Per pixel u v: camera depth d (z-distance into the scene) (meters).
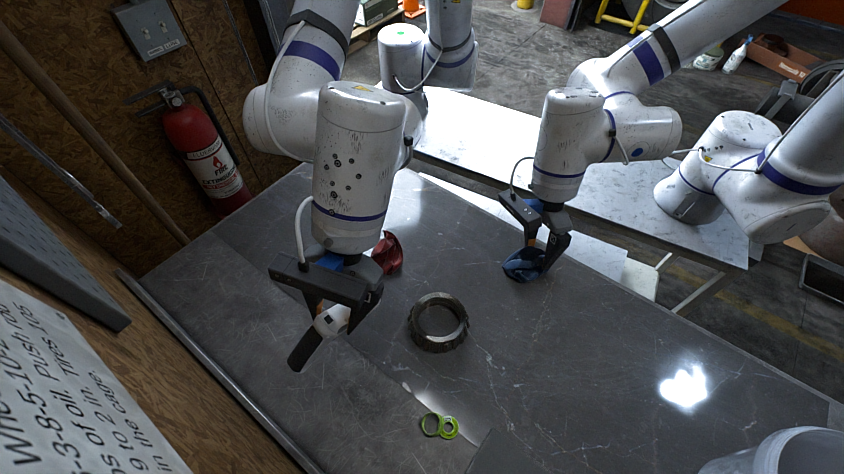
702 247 1.079
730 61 2.985
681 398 0.707
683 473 0.635
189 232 1.361
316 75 0.549
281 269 0.455
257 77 1.268
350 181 0.417
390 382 0.724
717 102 2.812
